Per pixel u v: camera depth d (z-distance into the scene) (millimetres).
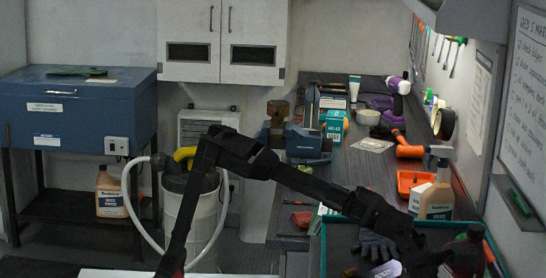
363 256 1555
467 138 1977
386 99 3190
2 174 3455
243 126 3709
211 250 3139
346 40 3512
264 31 3244
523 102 1463
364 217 1064
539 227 1254
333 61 3554
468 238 1237
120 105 3163
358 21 3475
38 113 3213
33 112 3214
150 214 3933
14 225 3437
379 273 1437
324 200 1069
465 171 1979
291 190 2194
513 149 1524
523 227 1241
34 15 3607
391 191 2218
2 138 3275
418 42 2843
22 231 3694
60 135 3240
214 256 3174
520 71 1496
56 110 3198
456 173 2093
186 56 3322
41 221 3416
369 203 1066
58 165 3889
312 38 3525
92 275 1444
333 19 3483
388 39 3491
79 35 3624
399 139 2688
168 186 3007
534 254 1329
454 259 1057
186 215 1144
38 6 3588
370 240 1631
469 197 1892
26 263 3332
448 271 1287
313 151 2444
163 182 3058
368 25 3477
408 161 2510
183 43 3295
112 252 3530
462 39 2029
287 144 2444
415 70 2832
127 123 3189
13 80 3213
